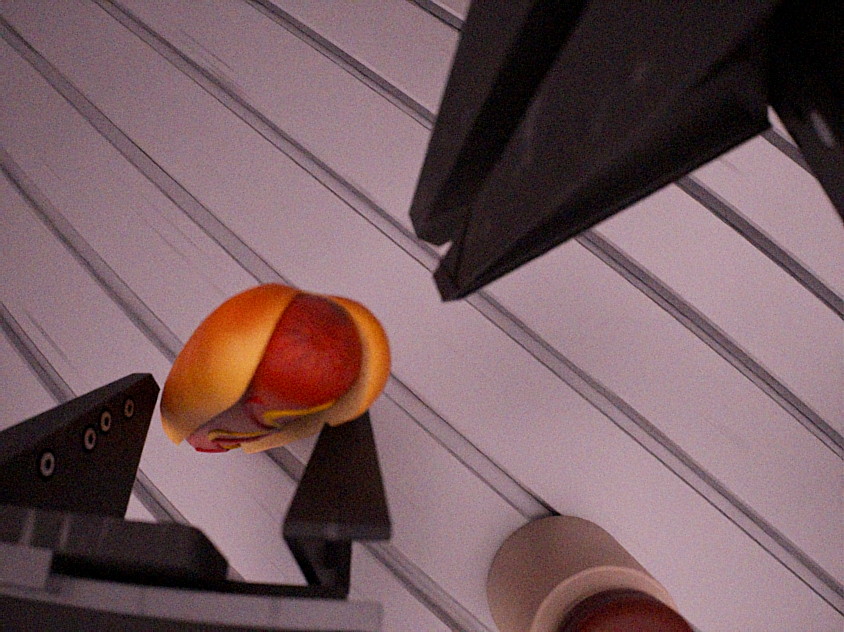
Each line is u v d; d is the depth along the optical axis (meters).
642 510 0.242
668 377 0.256
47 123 0.312
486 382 0.261
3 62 0.328
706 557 0.235
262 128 0.314
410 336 0.268
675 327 0.261
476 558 0.242
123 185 0.298
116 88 0.314
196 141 0.301
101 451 0.157
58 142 0.308
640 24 0.058
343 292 0.275
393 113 0.298
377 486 0.115
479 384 0.261
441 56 0.305
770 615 0.226
